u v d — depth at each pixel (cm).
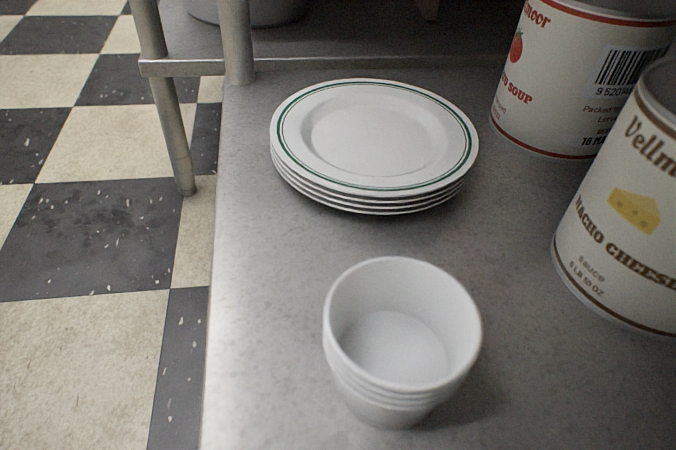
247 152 54.0
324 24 87.2
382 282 33.1
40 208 90.5
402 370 31.7
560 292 41.2
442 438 31.6
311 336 36.9
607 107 50.0
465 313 30.1
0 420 61.5
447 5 97.6
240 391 33.3
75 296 76.2
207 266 82.0
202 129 112.5
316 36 83.2
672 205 31.3
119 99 120.6
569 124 51.8
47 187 94.9
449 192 46.0
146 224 88.7
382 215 47.3
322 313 38.5
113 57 137.3
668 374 35.9
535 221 47.8
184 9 89.3
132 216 90.1
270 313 38.2
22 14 156.6
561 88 49.7
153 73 75.0
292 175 46.8
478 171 53.4
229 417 32.0
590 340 37.8
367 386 26.1
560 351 36.9
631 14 43.1
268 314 38.1
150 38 71.5
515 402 33.7
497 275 42.3
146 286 78.3
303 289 40.1
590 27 44.9
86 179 97.3
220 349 35.7
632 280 35.9
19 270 79.4
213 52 76.6
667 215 31.8
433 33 86.6
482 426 32.4
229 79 65.1
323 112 54.8
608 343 37.7
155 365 68.1
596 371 35.8
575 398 34.2
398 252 43.8
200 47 77.7
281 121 51.3
